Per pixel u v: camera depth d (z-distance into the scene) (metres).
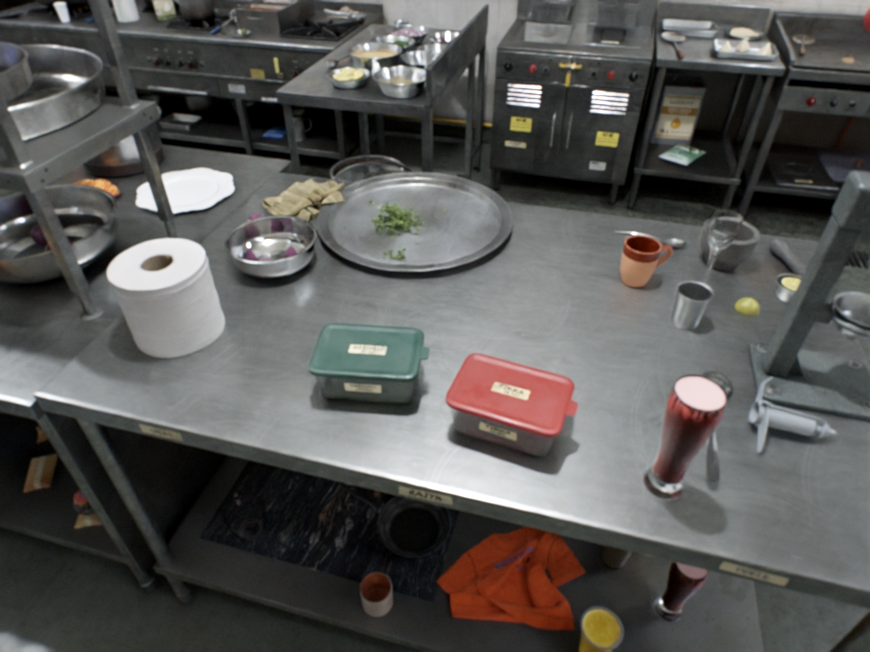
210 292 1.242
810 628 1.691
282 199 1.745
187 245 1.252
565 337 1.291
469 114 3.468
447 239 1.597
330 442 1.070
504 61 3.213
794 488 0.994
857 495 0.983
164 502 1.711
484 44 3.439
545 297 1.401
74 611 1.730
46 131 1.282
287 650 1.647
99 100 1.407
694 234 1.619
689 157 3.436
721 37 3.310
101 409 1.131
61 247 1.282
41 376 1.256
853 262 3.130
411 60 2.856
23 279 1.449
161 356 1.239
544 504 0.970
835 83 3.163
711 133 3.792
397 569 1.594
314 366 1.098
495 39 3.879
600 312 1.357
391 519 1.703
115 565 1.838
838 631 1.685
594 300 1.392
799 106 2.969
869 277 3.019
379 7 3.924
